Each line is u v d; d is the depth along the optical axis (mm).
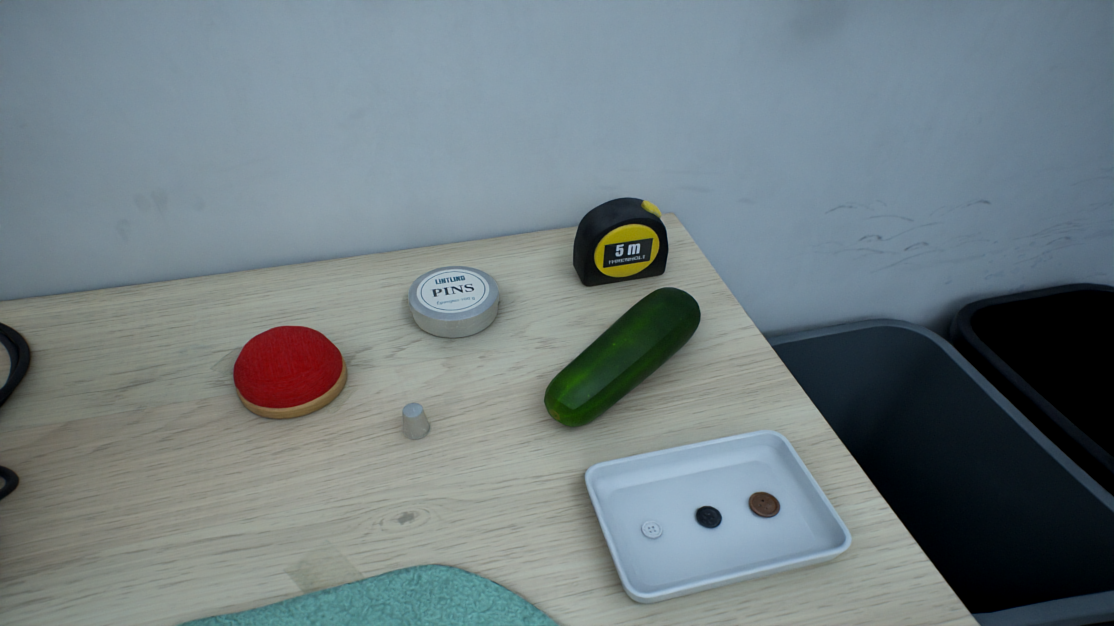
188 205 554
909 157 710
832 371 876
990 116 700
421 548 413
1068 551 708
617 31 543
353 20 490
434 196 602
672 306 502
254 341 480
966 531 822
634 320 488
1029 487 734
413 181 587
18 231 538
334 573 401
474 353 530
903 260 820
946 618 389
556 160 607
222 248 587
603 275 582
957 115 688
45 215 534
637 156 626
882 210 753
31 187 518
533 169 608
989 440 770
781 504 433
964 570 835
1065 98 710
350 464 455
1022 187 784
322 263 607
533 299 577
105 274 578
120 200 538
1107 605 599
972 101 681
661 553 408
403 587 391
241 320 554
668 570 401
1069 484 693
